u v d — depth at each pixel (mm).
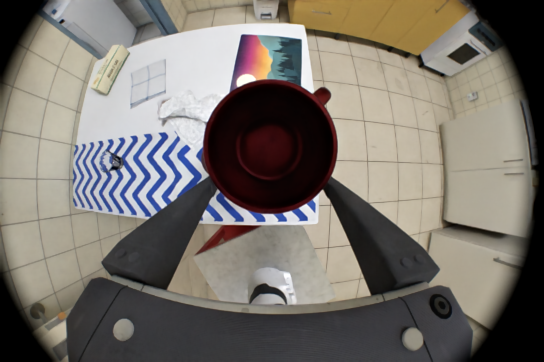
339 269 1153
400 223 1153
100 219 615
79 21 573
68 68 364
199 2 1153
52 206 364
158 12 900
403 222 1153
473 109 901
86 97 472
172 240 63
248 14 1239
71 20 505
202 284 1071
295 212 442
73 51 359
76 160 462
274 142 178
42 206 319
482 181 703
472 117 750
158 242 56
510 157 447
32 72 217
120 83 468
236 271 577
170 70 464
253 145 179
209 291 1166
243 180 153
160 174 452
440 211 1144
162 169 452
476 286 517
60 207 400
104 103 467
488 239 606
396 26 843
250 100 119
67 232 419
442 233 1008
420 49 981
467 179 854
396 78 1193
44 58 244
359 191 1170
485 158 670
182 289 762
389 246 50
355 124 1187
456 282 705
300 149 180
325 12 900
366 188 1170
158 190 451
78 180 459
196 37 467
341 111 1192
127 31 1116
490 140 609
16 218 210
